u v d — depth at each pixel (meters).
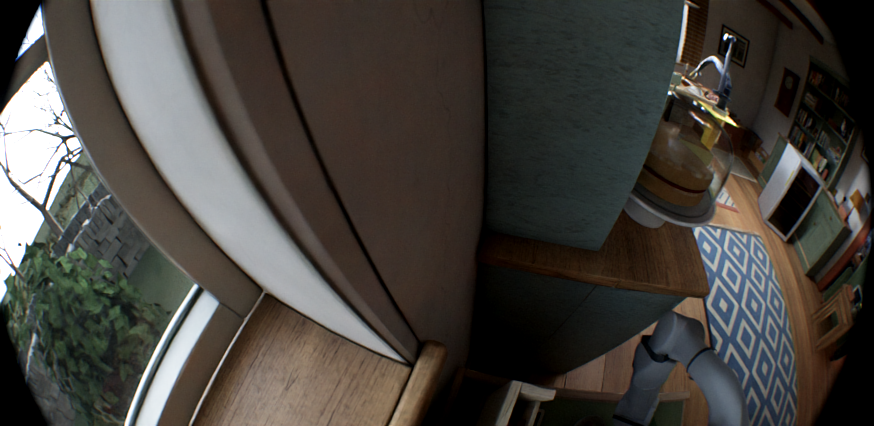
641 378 0.236
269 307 0.236
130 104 0.061
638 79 0.177
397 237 0.125
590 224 0.335
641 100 0.190
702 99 1.300
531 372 0.928
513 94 0.252
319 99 0.062
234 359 0.189
